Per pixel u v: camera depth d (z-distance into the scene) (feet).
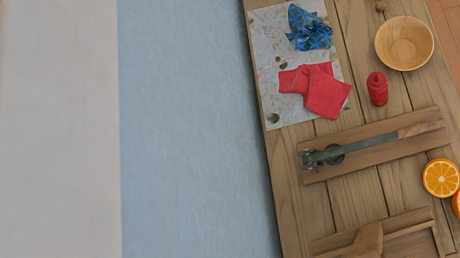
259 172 2.432
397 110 2.596
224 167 1.931
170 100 1.583
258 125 2.671
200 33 2.084
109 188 1.111
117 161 1.174
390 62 2.642
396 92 2.643
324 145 2.433
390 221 2.066
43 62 0.999
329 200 2.394
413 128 2.275
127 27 1.417
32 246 0.839
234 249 1.799
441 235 2.313
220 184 1.835
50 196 0.915
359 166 2.387
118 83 1.279
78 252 0.950
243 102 2.485
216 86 2.108
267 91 2.631
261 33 2.793
